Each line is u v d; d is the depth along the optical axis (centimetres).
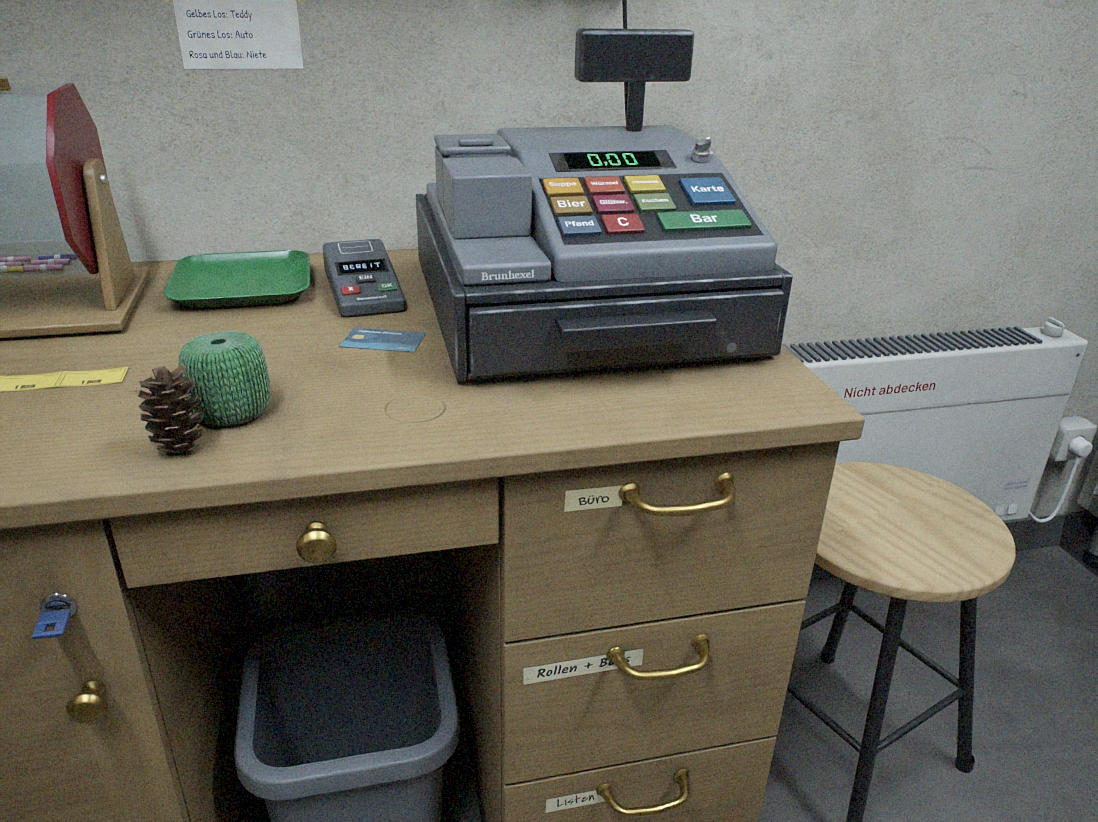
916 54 132.0
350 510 77.5
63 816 86.7
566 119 124.5
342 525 78.1
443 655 116.5
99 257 97.4
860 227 144.1
